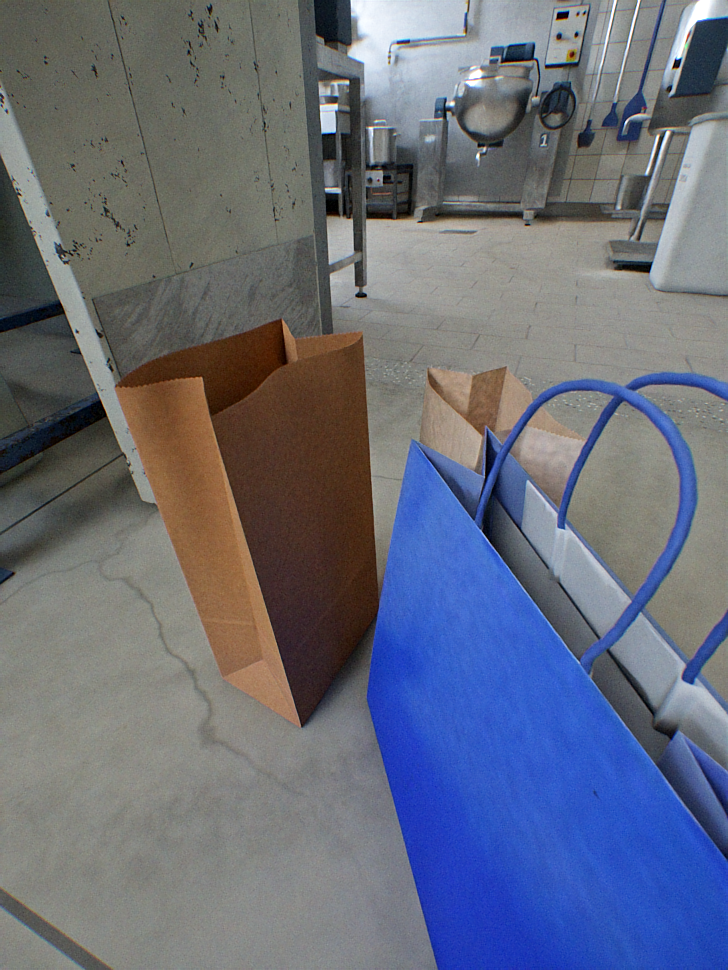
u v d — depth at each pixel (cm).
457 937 25.8
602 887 14.5
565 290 181.5
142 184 54.2
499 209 409.8
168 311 61.9
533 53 321.0
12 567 60.2
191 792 38.3
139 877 33.8
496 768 20.2
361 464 38.9
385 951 30.4
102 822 36.6
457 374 42.6
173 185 58.5
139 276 56.5
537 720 17.2
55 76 43.0
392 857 34.5
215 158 64.2
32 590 56.9
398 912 32.0
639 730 19.2
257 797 37.9
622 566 58.7
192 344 67.5
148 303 58.5
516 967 19.6
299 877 33.6
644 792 12.8
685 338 131.7
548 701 16.6
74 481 76.5
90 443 86.9
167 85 54.6
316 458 33.4
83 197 47.9
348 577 43.3
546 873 17.2
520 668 18.1
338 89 393.2
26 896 33.0
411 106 404.3
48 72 42.4
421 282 197.3
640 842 13.0
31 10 40.1
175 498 31.5
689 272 170.9
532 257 243.3
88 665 48.2
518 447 34.2
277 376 27.9
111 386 56.9
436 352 125.2
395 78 397.2
